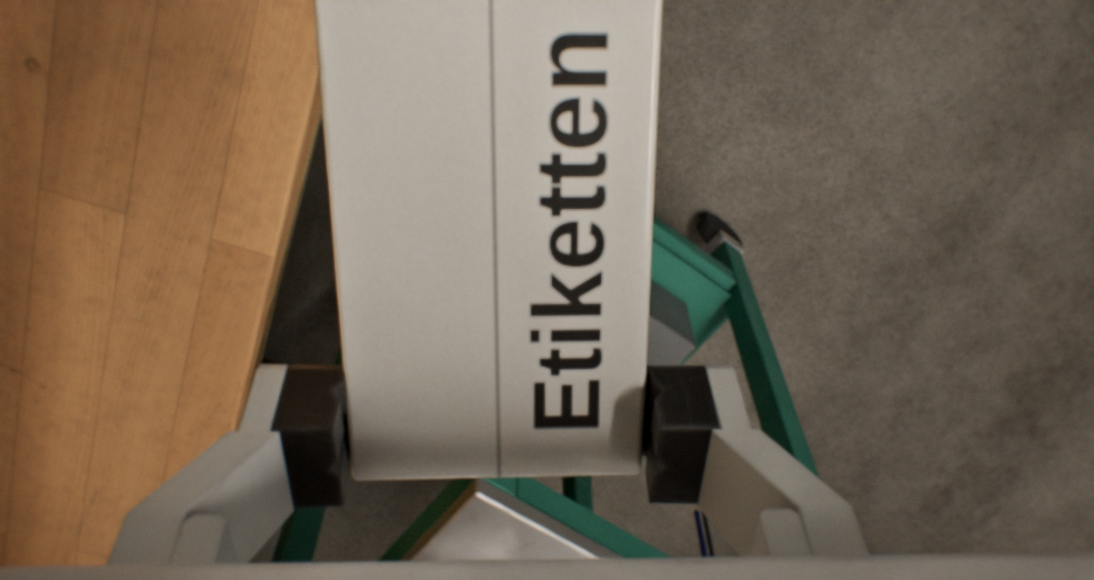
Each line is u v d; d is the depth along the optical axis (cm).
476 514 61.5
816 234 146.3
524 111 14.4
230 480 13.9
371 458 16.3
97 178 47.6
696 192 142.4
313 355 156.2
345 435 16.3
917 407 163.7
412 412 16.1
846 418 164.6
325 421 14.9
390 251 15.1
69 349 52.7
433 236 15.0
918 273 150.1
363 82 14.1
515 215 15.0
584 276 15.4
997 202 144.0
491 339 15.7
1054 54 132.5
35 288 50.7
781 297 152.0
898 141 138.7
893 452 168.7
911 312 153.8
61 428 55.5
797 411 163.7
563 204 14.9
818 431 166.0
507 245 15.1
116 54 44.4
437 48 14.0
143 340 52.5
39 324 51.9
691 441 15.3
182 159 47.1
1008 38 131.3
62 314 51.6
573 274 15.4
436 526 63.1
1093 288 152.0
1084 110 136.8
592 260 15.3
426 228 15.0
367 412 16.0
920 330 155.6
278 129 46.4
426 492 171.7
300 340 154.7
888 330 155.5
